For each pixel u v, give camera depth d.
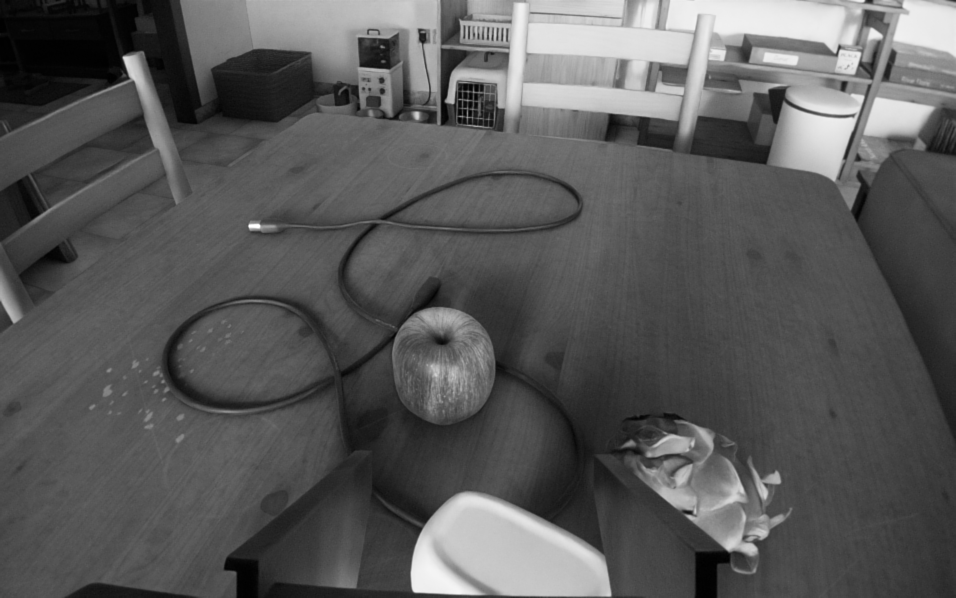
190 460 0.386
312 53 3.291
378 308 0.520
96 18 3.623
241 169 0.786
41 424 0.413
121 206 2.298
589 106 1.121
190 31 2.899
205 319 0.515
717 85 2.347
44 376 0.456
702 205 0.660
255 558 0.071
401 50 3.083
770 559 0.307
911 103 2.288
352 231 0.637
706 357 0.452
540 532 0.190
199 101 3.052
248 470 0.379
